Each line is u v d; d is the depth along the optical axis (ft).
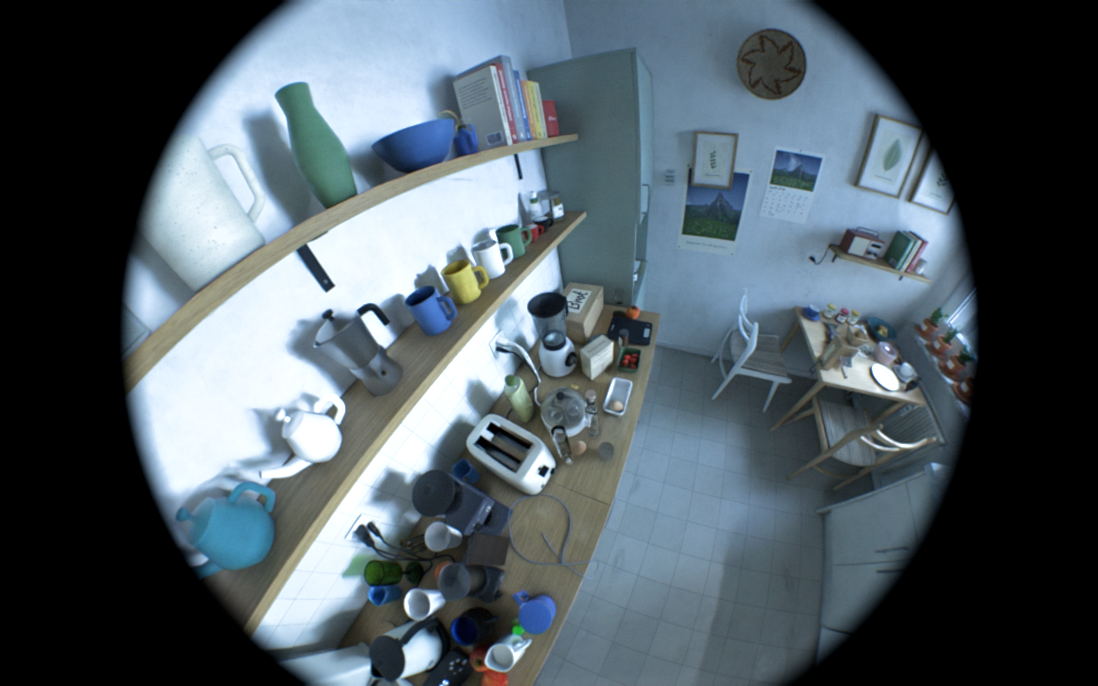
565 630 2.838
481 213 2.470
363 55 0.937
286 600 0.897
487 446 2.548
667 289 5.945
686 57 2.514
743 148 3.131
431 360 1.611
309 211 1.083
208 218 0.445
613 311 4.449
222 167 0.586
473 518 1.792
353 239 1.394
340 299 1.407
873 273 2.979
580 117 2.593
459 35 1.435
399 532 2.051
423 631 1.288
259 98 0.593
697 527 3.748
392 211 1.600
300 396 1.225
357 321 1.199
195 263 0.447
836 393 4.724
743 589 2.669
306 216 1.076
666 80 2.924
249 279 0.574
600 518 2.147
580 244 4.015
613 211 3.367
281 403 1.109
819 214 3.078
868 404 3.550
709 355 6.663
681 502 4.184
